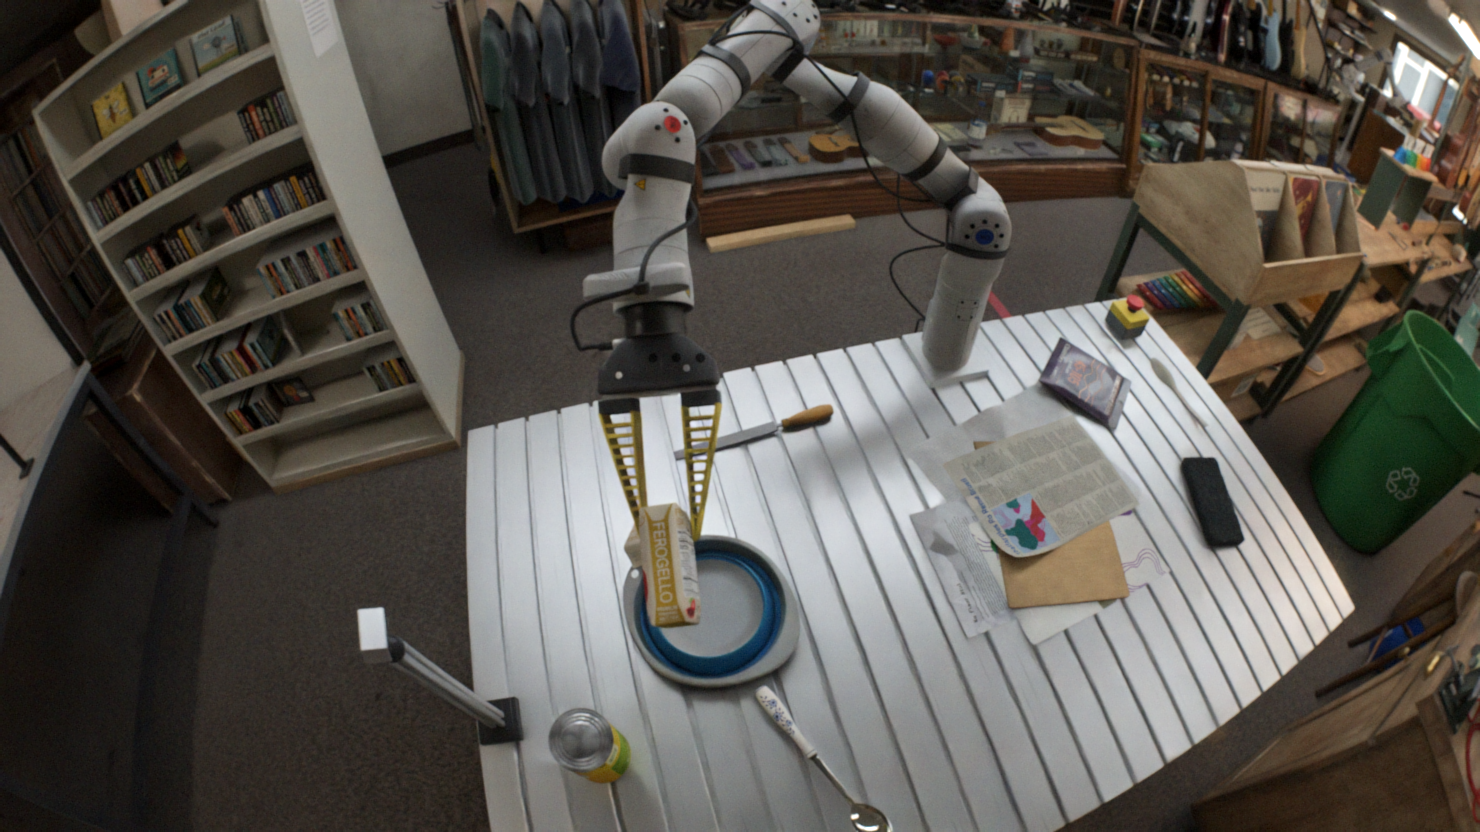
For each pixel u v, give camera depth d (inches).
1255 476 35.78
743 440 38.71
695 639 30.36
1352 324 65.04
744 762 26.72
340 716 52.67
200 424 65.48
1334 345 83.07
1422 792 16.47
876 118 29.29
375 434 74.10
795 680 29.36
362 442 73.25
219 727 49.17
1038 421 39.58
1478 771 12.65
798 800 25.44
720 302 93.28
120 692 48.61
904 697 28.51
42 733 39.70
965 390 41.89
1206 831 38.96
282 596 61.44
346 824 45.00
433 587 63.48
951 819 24.31
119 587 59.13
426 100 128.45
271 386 62.88
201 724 48.86
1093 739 26.01
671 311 21.23
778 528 35.05
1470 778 12.59
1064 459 37.25
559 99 69.07
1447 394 39.04
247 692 52.73
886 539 34.39
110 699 47.48
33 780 33.85
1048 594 31.39
